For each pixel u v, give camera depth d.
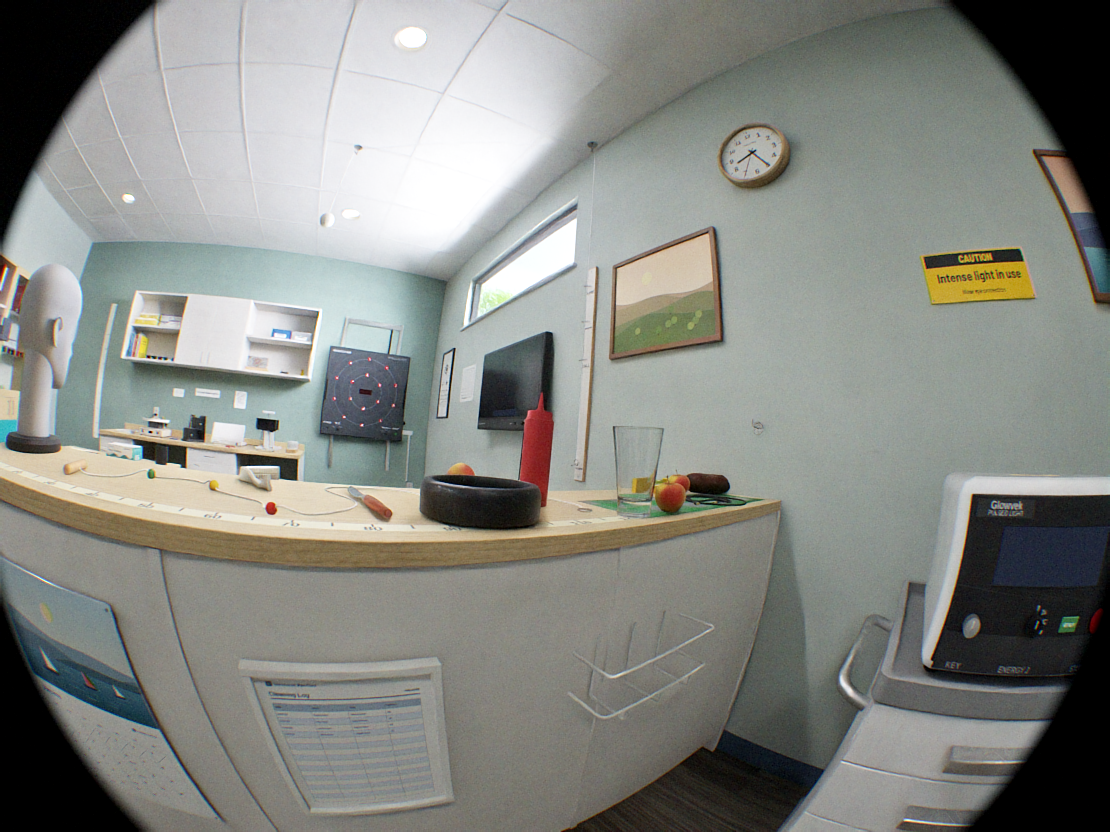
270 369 2.851
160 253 1.921
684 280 1.241
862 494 0.697
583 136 1.661
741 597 0.789
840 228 0.741
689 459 1.192
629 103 1.355
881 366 0.673
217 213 1.879
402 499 0.591
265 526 0.299
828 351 0.808
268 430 2.507
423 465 3.790
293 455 2.546
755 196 0.983
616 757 0.561
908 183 0.514
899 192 0.549
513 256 2.646
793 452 0.886
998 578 0.144
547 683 0.464
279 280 2.847
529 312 2.203
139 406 1.944
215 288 2.425
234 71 0.665
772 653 0.813
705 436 1.148
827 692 0.625
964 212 0.380
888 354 0.655
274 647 0.267
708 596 0.693
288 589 0.287
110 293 1.541
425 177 2.055
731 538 0.733
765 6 0.539
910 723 0.156
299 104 1.124
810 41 0.597
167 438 1.927
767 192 0.941
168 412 2.179
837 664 0.634
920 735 0.135
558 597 0.475
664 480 1.028
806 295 0.861
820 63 0.611
